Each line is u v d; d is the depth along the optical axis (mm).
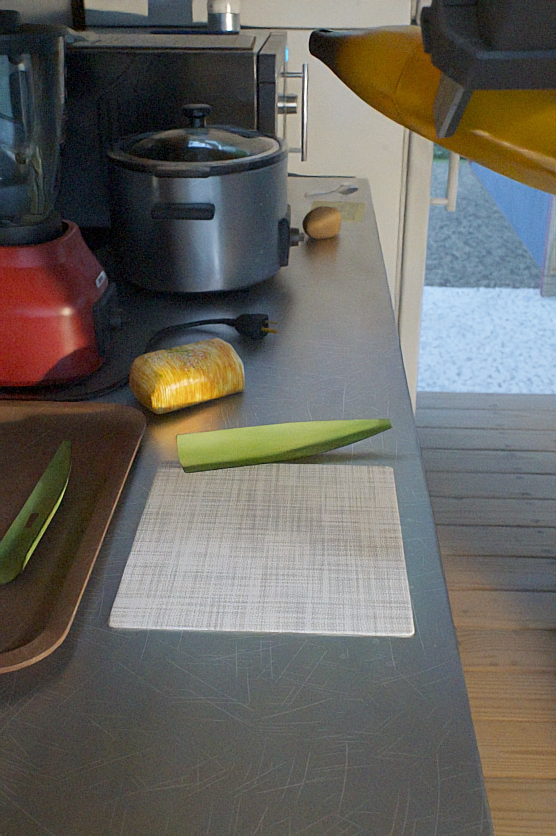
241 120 1565
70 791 562
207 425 996
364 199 1909
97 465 907
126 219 1326
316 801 557
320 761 584
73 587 707
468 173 6692
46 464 910
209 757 587
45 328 1042
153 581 747
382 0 1973
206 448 922
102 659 667
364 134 2084
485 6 431
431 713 622
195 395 1024
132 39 1660
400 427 995
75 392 1068
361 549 790
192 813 548
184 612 713
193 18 1999
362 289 1401
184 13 1995
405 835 536
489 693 1988
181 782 569
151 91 1551
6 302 1032
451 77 460
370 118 2069
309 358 1162
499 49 438
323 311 1314
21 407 986
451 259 4817
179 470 907
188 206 1255
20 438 958
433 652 676
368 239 1644
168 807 552
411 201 2140
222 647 679
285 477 896
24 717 616
